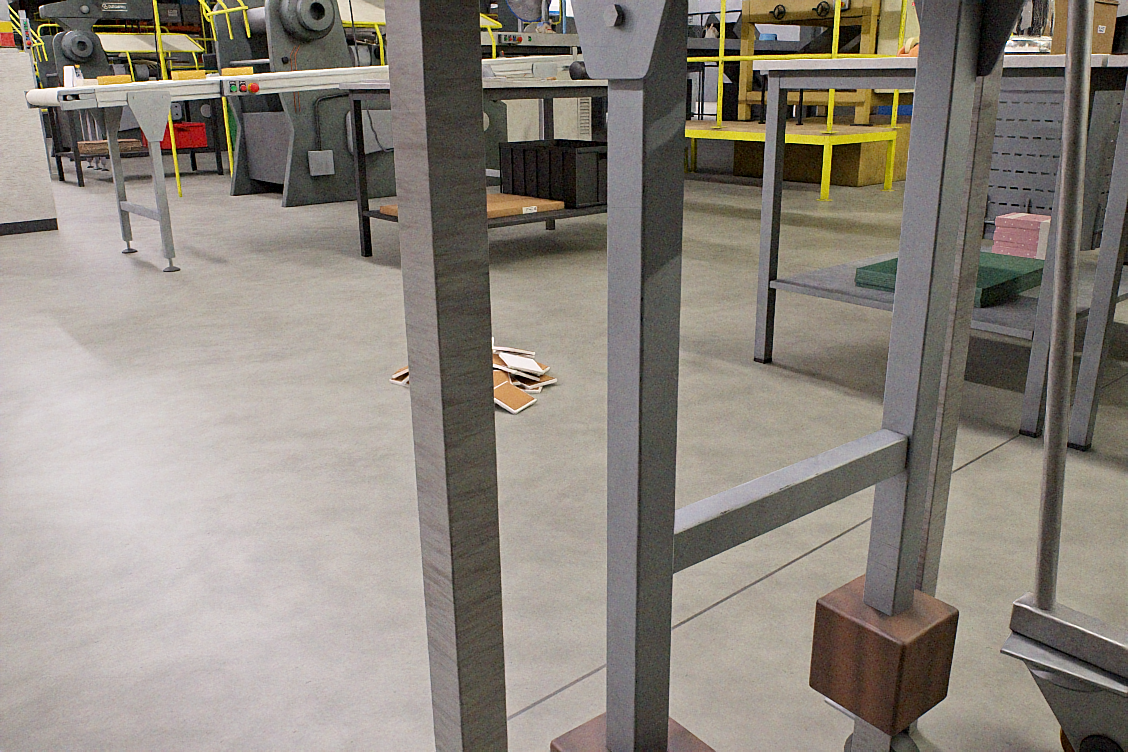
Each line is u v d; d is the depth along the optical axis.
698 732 1.178
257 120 6.534
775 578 1.538
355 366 2.707
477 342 0.567
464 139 0.527
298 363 2.742
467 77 0.518
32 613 1.455
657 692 0.761
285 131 6.217
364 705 1.236
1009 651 1.068
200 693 1.262
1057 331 0.999
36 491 1.896
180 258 4.415
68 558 1.625
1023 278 2.436
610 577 0.740
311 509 1.806
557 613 1.446
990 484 1.878
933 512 1.056
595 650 1.351
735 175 7.758
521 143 4.707
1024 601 1.097
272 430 2.218
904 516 0.946
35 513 1.798
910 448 0.923
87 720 1.208
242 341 2.983
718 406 2.344
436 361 0.555
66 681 1.287
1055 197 1.966
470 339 0.563
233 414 2.327
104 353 2.869
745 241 4.676
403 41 0.509
